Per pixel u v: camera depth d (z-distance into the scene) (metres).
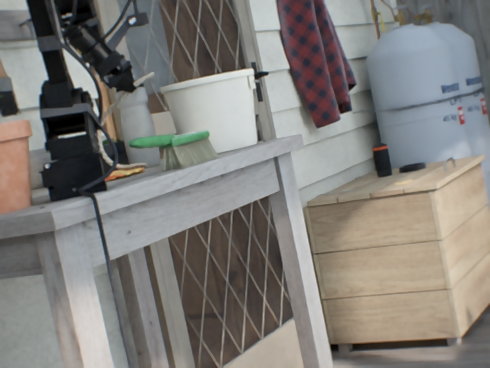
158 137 1.747
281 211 2.156
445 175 3.320
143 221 1.665
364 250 3.324
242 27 3.192
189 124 2.076
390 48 3.935
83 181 1.581
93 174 1.582
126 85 1.957
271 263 3.172
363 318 3.372
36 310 2.191
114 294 1.477
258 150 2.001
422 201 3.192
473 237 3.504
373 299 3.341
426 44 3.898
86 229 1.525
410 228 3.229
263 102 3.253
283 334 3.151
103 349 1.503
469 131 4.273
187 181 1.740
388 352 3.342
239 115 2.077
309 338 2.178
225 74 2.043
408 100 3.915
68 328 1.461
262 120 3.228
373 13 4.309
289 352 3.171
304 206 3.510
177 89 2.057
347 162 3.916
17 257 1.502
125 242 1.611
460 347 3.228
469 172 3.576
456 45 4.244
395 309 3.307
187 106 2.064
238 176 1.986
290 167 2.182
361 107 4.149
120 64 1.939
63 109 1.607
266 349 3.035
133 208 1.644
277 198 2.155
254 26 3.267
